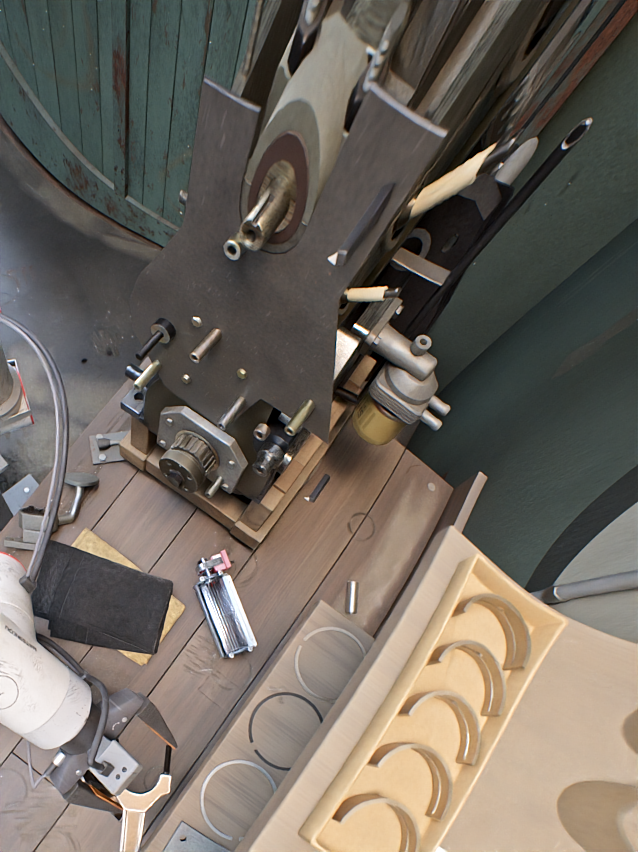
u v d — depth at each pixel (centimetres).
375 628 88.5
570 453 66.3
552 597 45.9
